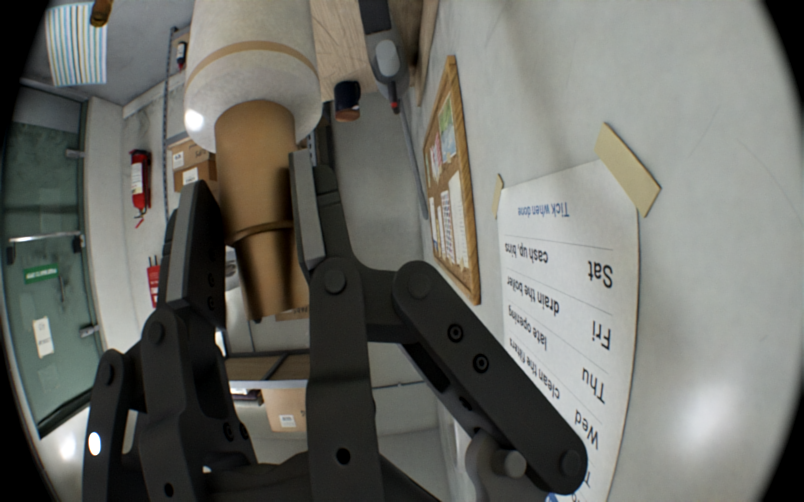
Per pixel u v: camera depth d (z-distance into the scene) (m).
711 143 0.059
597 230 0.139
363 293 0.063
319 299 0.056
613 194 0.121
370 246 1.670
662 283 0.094
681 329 0.081
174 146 1.197
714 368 0.061
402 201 1.654
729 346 0.055
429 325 0.056
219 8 0.065
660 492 0.078
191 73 0.066
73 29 0.543
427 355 0.072
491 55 0.261
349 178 1.637
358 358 0.051
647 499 0.086
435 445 1.599
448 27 0.413
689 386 0.074
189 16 1.100
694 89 0.062
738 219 0.051
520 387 0.052
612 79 0.108
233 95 0.072
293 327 1.696
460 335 0.056
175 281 0.054
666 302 0.091
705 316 0.068
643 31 0.079
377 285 0.065
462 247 0.493
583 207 0.150
